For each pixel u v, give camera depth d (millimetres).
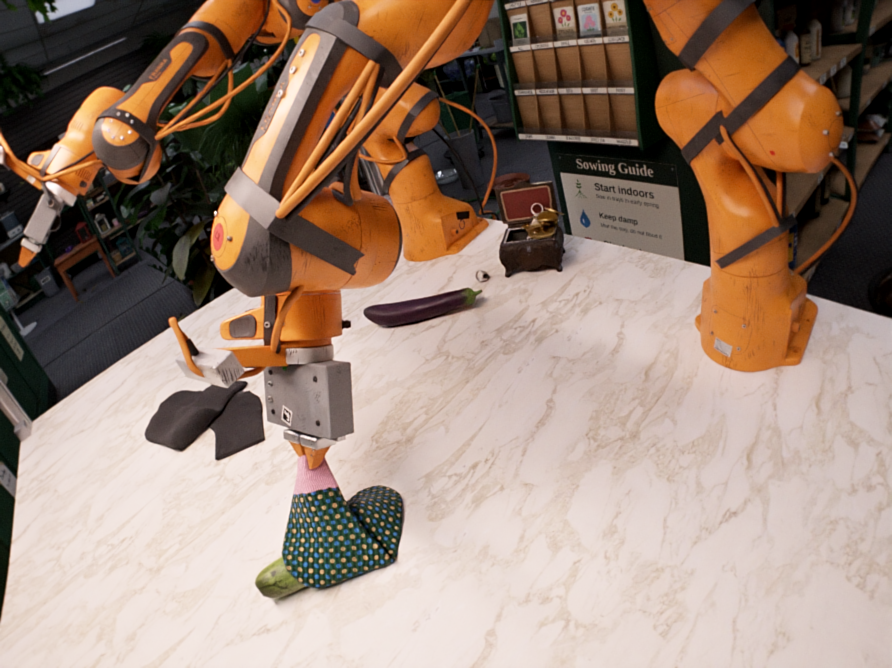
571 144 1828
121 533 740
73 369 3394
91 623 591
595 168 1800
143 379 1170
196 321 1354
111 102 711
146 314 3784
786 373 628
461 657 466
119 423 1033
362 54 362
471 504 630
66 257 4714
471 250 1210
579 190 1920
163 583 634
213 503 752
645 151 1596
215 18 751
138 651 541
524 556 548
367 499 646
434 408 799
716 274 644
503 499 622
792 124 432
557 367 794
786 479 504
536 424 710
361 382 908
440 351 917
